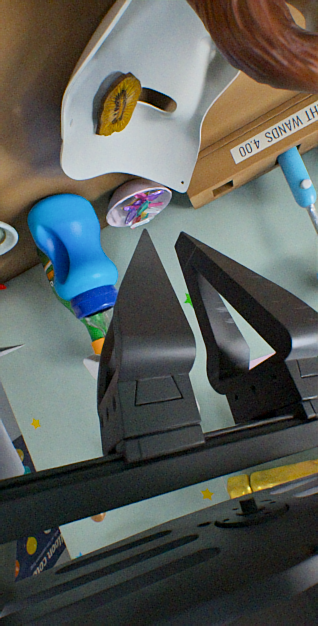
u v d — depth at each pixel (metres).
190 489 0.422
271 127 0.300
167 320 0.071
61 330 0.460
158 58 0.182
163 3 0.147
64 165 0.197
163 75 0.191
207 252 0.115
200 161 0.324
